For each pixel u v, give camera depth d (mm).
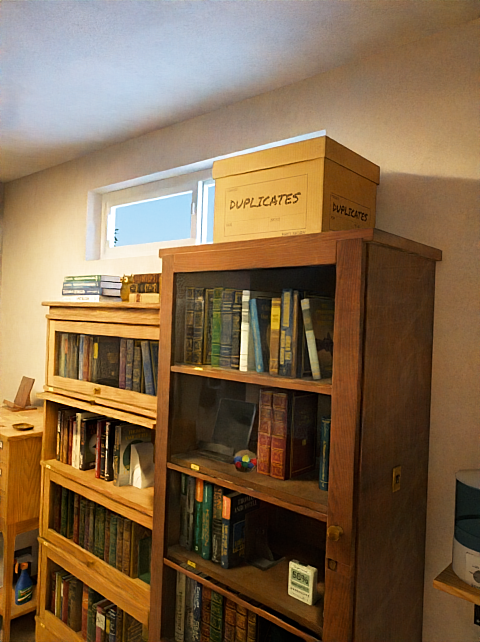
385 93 1586
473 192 1403
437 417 1455
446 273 1447
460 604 1401
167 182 2426
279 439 1438
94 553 2114
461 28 1435
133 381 1954
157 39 1572
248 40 1559
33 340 3106
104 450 2074
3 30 1552
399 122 1553
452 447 1425
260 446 1482
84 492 2079
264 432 1473
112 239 2761
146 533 2008
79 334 2289
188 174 2327
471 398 1394
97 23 1496
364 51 1598
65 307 2218
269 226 1408
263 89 1889
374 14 1404
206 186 2317
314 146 1313
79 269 2770
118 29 1524
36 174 3130
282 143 1885
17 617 2609
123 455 2012
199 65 1725
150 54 1664
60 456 2299
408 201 1528
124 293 2080
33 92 1987
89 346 2173
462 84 1429
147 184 2530
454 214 1436
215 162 1538
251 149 1965
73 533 2207
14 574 2629
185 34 1538
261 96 1926
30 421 2577
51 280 2974
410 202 1523
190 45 1600
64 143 2579
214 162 1541
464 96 1425
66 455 2270
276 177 1397
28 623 2562
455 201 1435
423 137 1501
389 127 1574
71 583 2228
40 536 2310
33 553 2706
